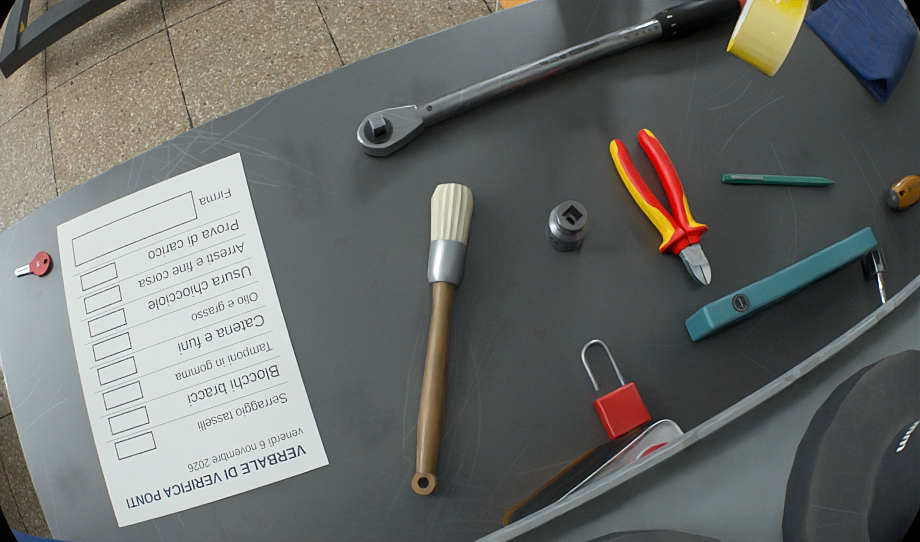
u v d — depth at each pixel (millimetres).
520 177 679
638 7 749
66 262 632
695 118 709
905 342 298
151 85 1688
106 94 1678
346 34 1748
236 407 601
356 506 582
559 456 602
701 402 621
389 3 1783
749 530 270
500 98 704
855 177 701
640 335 637
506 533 256
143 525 564
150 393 600
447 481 592
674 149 696
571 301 644
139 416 593
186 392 602
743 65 734
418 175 675
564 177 681
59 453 577
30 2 1793
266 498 580
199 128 682
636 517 272
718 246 667
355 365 619
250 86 1693
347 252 649
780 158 701
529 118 698
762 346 639
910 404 261
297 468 588
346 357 620
